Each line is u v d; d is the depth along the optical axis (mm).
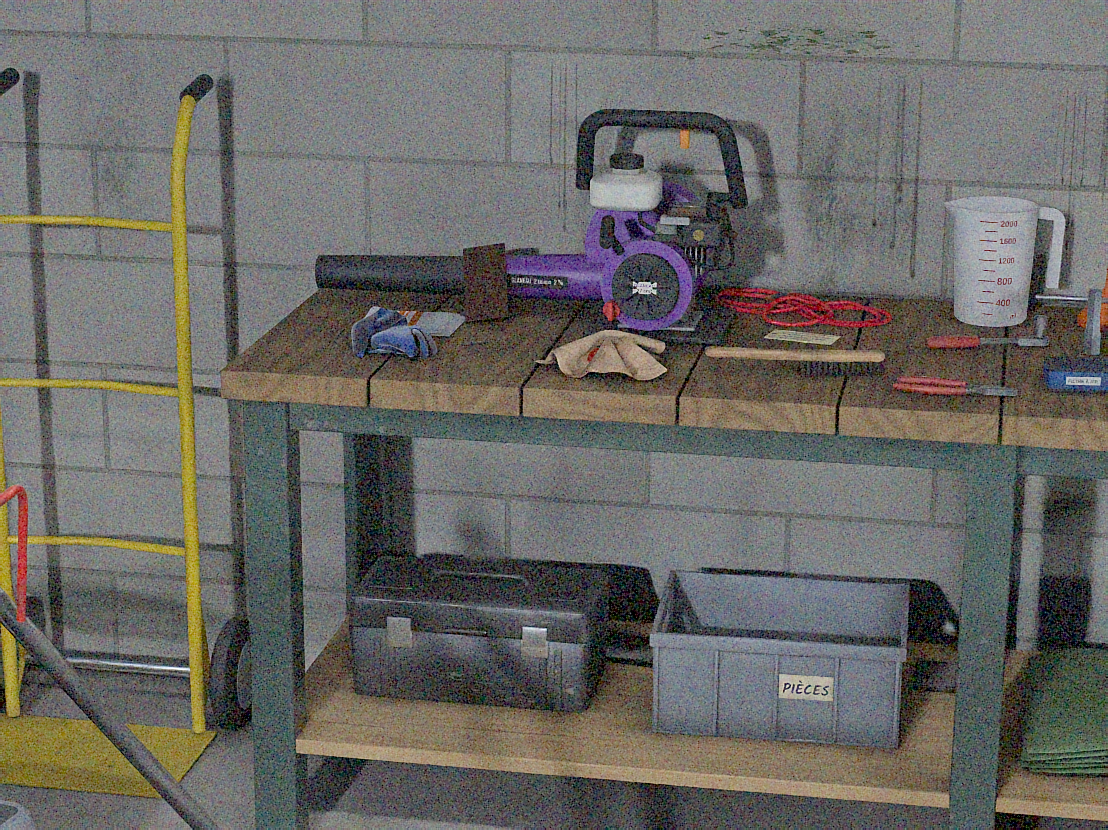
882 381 3730
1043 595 4336
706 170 4242
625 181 3909
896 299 4227
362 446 4390
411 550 4535
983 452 3608
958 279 4066
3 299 4550
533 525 4478
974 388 3659
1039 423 3555
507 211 4327
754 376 3753
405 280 4149
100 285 4507
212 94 4369
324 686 4157
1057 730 3862
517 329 4016
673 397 3647
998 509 3627
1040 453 3608
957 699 3719
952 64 4116
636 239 3913
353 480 4411
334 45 4304
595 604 4067
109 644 4703
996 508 3627
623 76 4224
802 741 3948
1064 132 4112
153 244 4466
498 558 4508
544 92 4257
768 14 4150
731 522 4406
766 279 4274
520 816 4134
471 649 4055
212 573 4622
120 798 4189
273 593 3880
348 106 4329
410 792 4221
